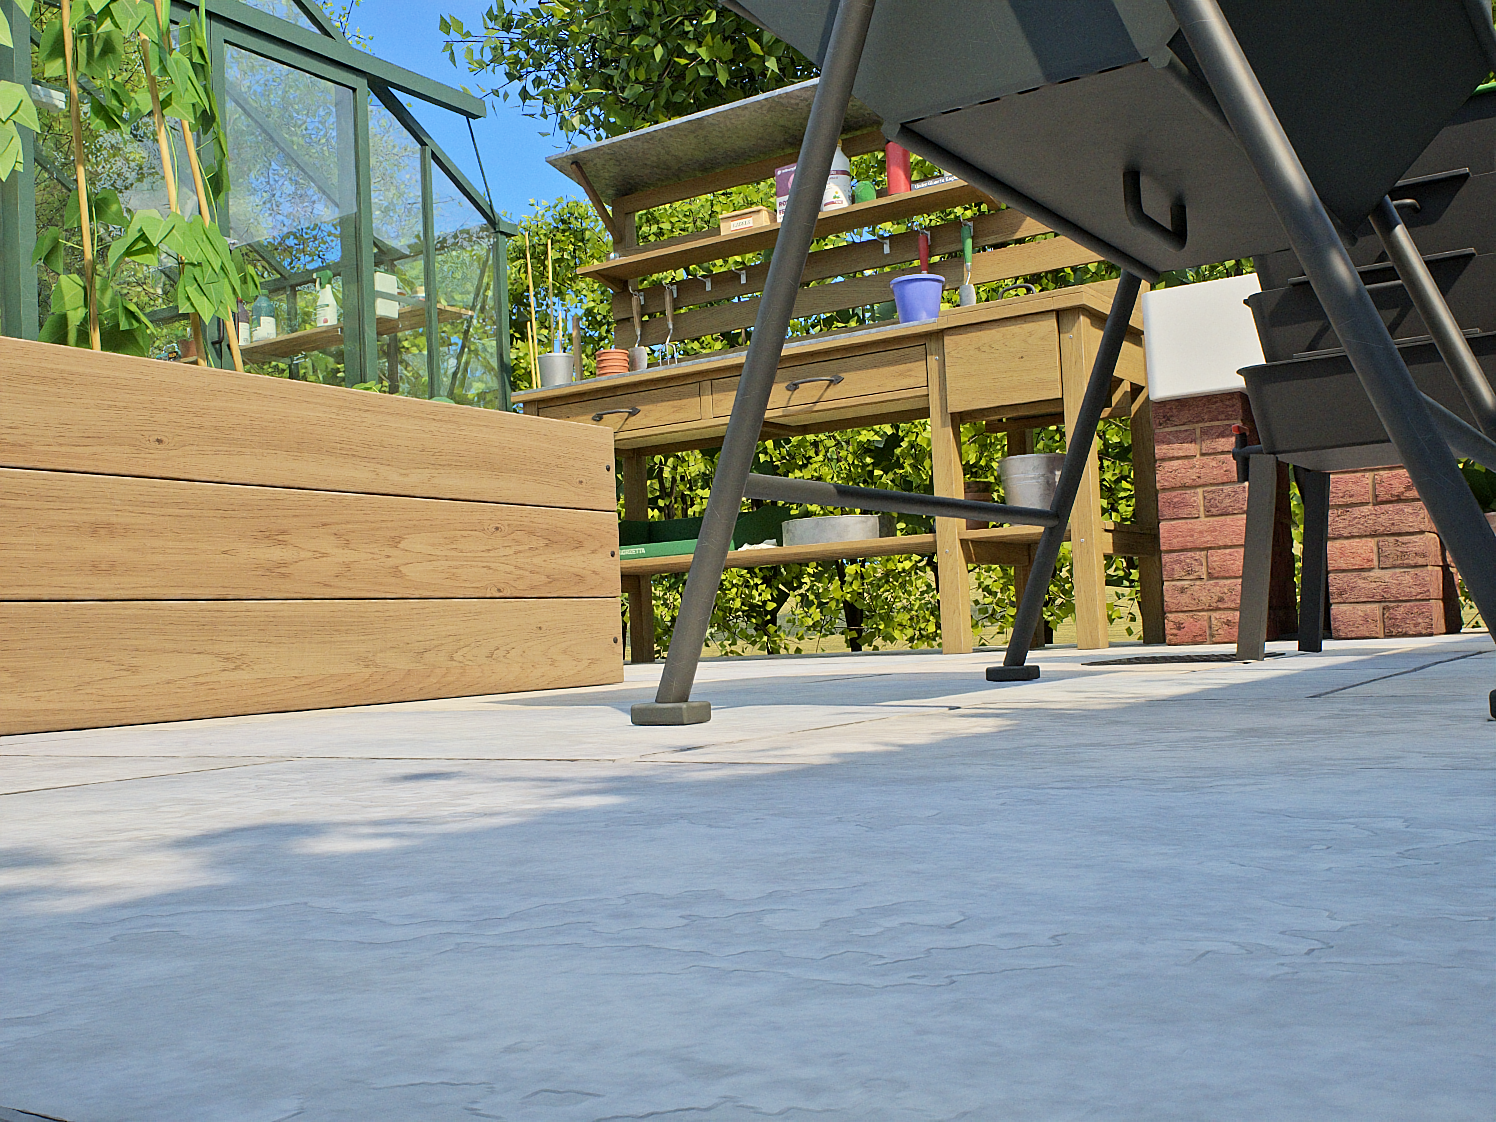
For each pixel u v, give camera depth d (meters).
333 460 2.022
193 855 0.543
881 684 1.941
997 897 0.381
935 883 0.407
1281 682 1.485
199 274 2.063
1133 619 4.932
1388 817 0.495
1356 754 0.723
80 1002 0.314
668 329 4.912
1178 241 1.413
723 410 4.204
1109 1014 0.263
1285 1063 0.230
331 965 0.338
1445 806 0.515
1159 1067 0.231
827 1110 0.218
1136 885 0.390
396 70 4.894
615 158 4.833
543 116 11.339
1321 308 2.082
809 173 1.157
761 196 5.656
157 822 0.662
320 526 1.993
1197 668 1.984
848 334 3.937
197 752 1.164
